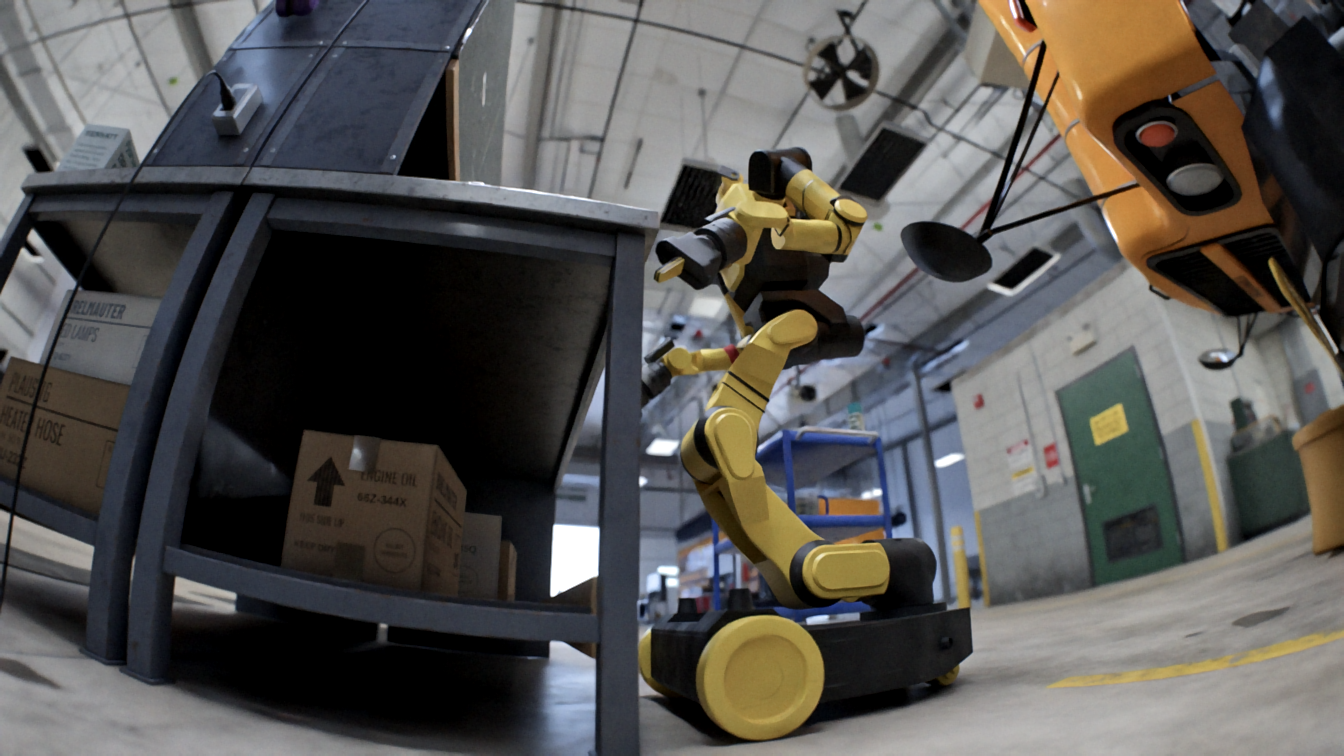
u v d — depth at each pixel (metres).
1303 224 0.410
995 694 0.748
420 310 1.140
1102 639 0.999
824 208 1.185
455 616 0.609
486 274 1.031
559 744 0.660
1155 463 3.691
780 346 1.247
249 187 0.744
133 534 0.510
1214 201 0.838
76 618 0.506
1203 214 0.884
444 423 1.790
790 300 1.339
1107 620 1.336
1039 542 4.959
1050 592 4.642
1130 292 4.153
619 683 0.620
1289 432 2.710
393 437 1.946
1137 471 3.883
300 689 0.705
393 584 0.717
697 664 0.819
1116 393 4.254
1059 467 4.881
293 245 0.902
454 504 0.980
